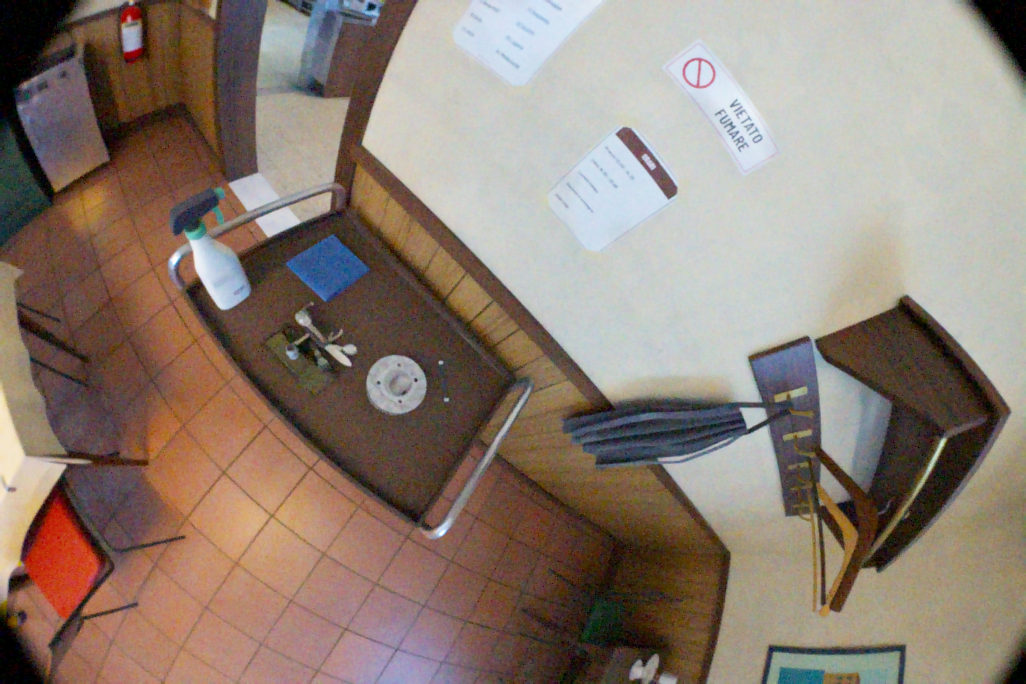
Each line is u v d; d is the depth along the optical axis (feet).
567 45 0.733
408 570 3.312
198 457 1.941
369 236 2.013
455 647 3.072
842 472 1.126
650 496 3.467
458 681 2.730
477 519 4.411
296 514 2.643
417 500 1.659
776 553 3.200
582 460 3.524
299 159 3.998
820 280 0.912
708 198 1.013
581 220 1.425
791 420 1.479
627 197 1.212
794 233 0.868
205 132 1.978
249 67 1.318
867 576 1.443
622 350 1.964
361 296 1.874
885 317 0.703
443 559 3.731
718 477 2.463
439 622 3.166
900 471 0.767
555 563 5.035
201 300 1.019
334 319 1.682
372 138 1.478
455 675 2.773
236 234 2.918
